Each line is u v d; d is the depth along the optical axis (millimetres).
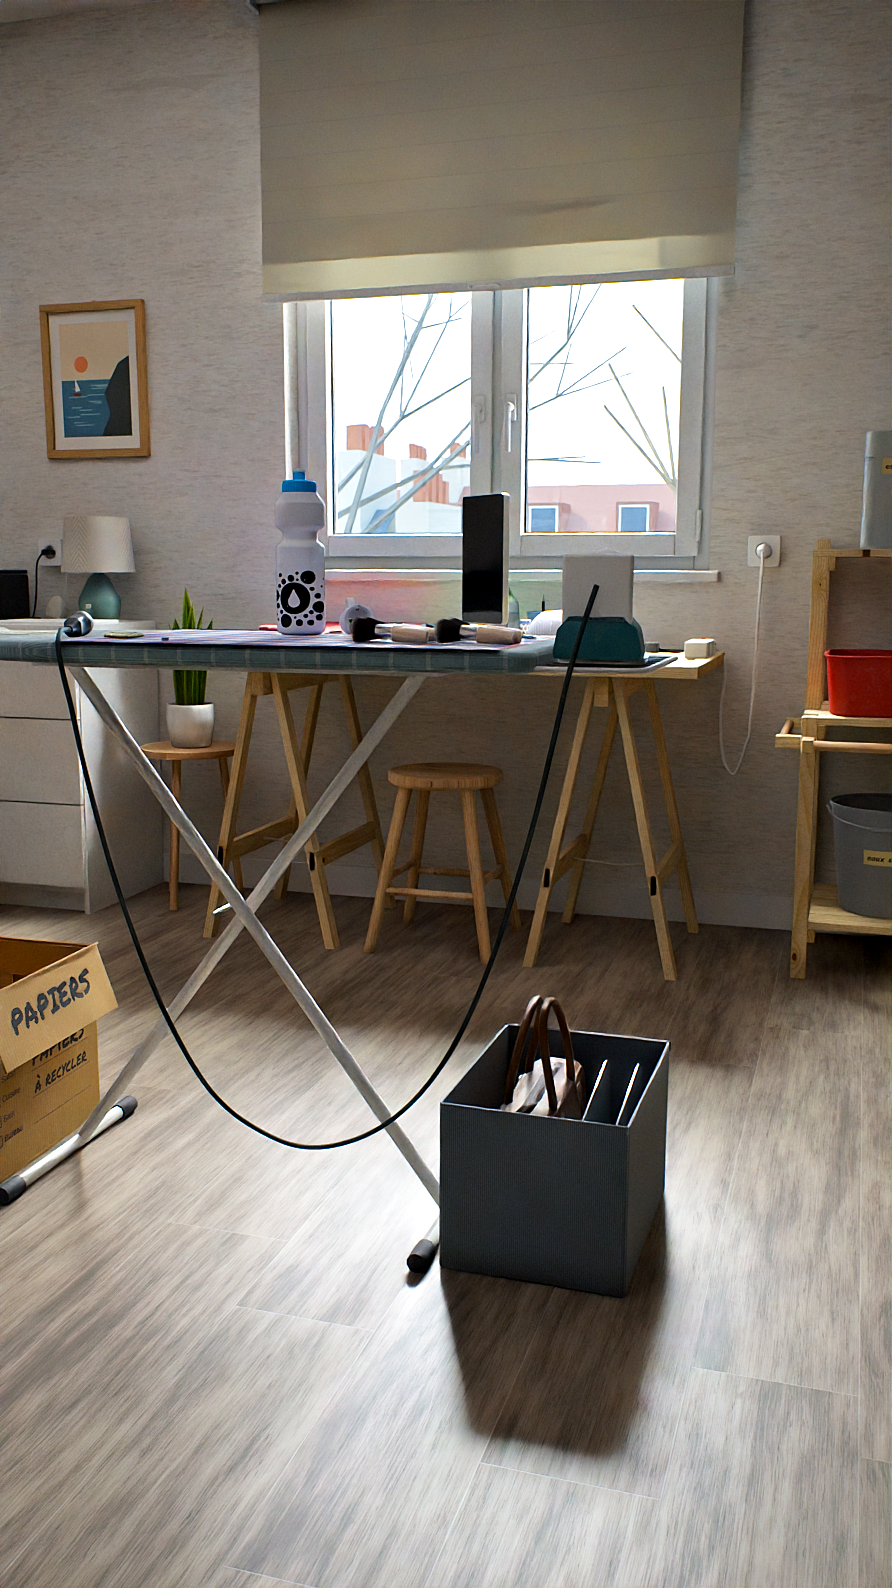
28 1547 1315
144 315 3861
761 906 3603
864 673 3033
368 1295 1775
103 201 3853
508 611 3249
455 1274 1829
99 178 3846
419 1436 1486
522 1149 1778
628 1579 1276
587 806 3712
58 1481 1411
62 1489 1398
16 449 4065
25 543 4107
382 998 3010
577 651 1658
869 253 3279
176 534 3952
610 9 3327
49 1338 1674
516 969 3233
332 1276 1822
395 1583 1270
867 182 3255
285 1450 1461
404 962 3288
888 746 2969
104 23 3767
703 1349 1654
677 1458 1450
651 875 3123
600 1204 1755
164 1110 2382
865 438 3349
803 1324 1709
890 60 3199
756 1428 1501
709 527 3578
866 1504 1379
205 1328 1697
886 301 3285
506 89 3430
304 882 3998
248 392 3814
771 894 3599
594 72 3360
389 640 1871
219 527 3907
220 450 3868
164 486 3939
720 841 3617
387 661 1704
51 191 3896
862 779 3482
